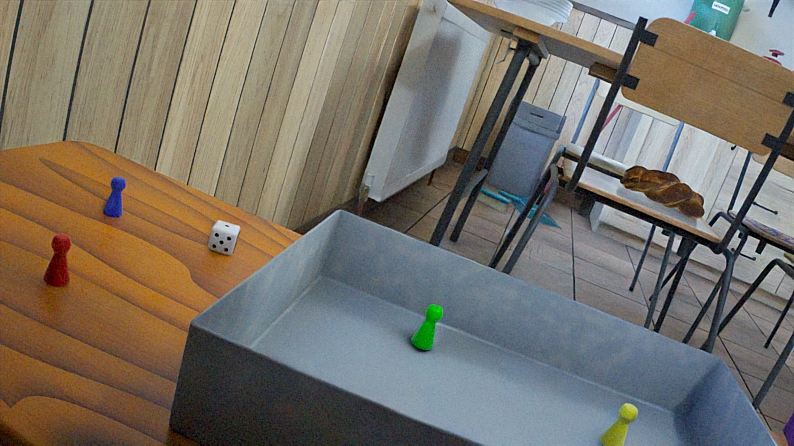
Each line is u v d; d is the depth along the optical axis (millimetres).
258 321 284
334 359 300
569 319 363
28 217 326
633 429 329
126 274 309
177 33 772
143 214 386
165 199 422
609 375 366
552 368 371
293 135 1291
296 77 1187
